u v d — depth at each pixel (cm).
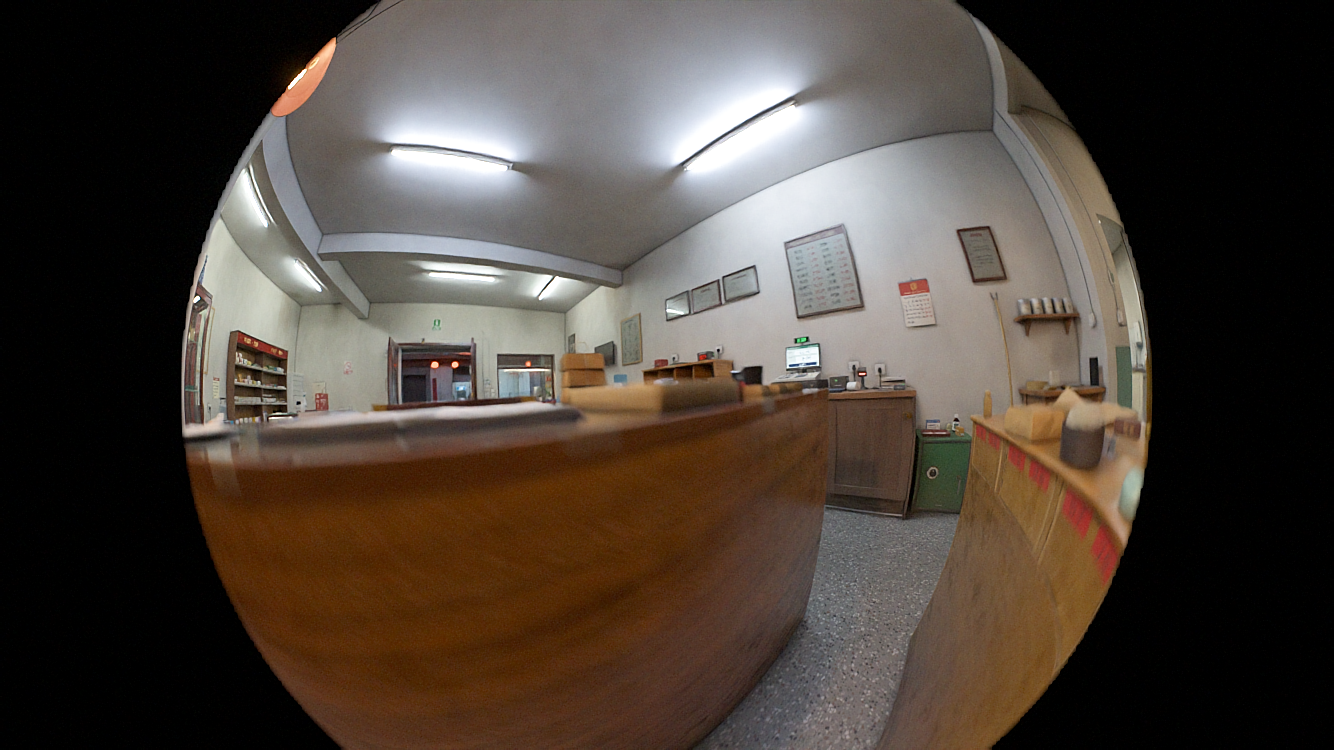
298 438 8.0
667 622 23.3
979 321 104.7
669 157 188.5
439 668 7.4
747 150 175.4
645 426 22.6
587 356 75.7
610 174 205.5
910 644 37.2
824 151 158.3
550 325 618.6
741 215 257.6
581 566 17.4
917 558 80.1
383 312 335.1
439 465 11.5
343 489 6.8
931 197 111.3
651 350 387.0
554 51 65.1
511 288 442.5
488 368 509.9
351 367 286.7
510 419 23.4
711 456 29.3
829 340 204.5
